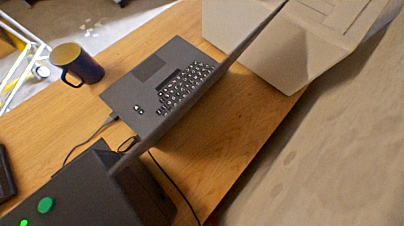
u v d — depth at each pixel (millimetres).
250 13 304
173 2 1698
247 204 290
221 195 318
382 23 416
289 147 323
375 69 266
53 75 1314
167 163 342
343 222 127
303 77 324
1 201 299
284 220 183
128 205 182
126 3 1689
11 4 1674
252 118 384
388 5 498
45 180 327
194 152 351
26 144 357
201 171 336
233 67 446
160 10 1646
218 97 407
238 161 344
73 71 354
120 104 379
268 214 216
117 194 186
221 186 324
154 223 194
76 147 355
